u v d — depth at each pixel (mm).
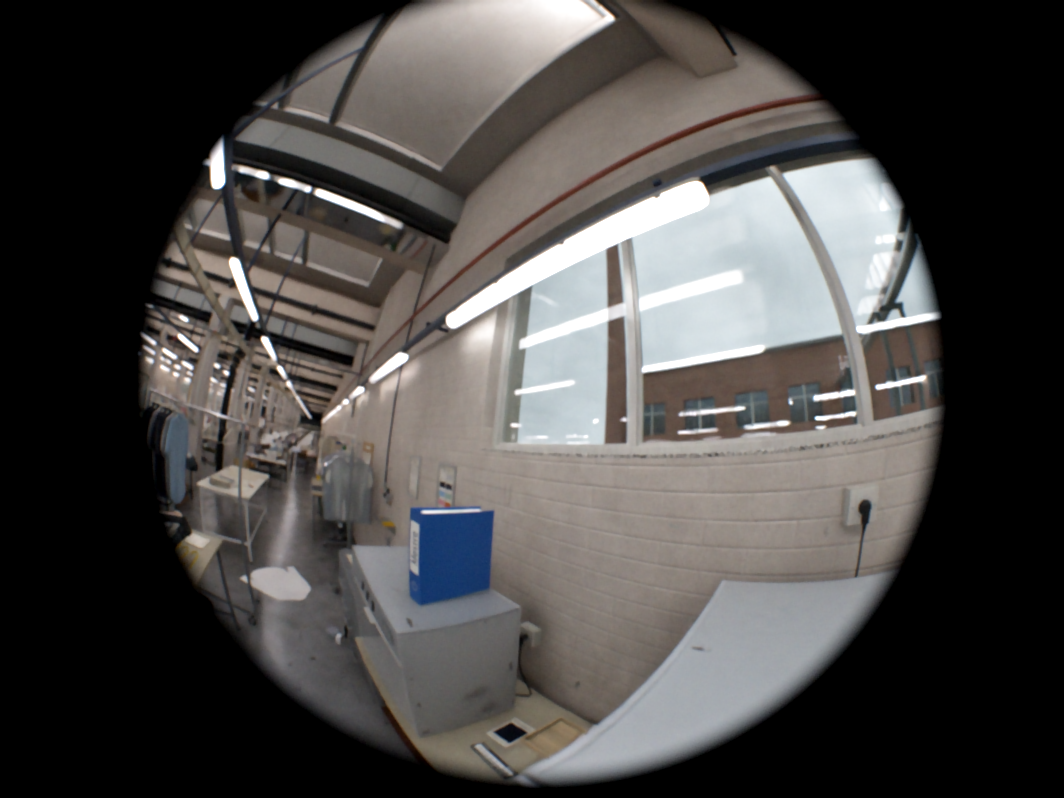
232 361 3558
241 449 1341
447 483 1626
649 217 782
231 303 3328
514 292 1310
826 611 186
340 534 3454
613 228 870
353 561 913
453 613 643
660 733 99
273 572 1738
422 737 335
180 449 880
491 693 572
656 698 158
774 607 279
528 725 500
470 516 850
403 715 415
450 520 790
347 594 1241
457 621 602
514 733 447
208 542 725
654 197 748
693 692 151
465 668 553
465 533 823
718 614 322
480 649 608
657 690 172
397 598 650
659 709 138
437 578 709
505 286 1285
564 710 596
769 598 317
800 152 397
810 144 349
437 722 402
